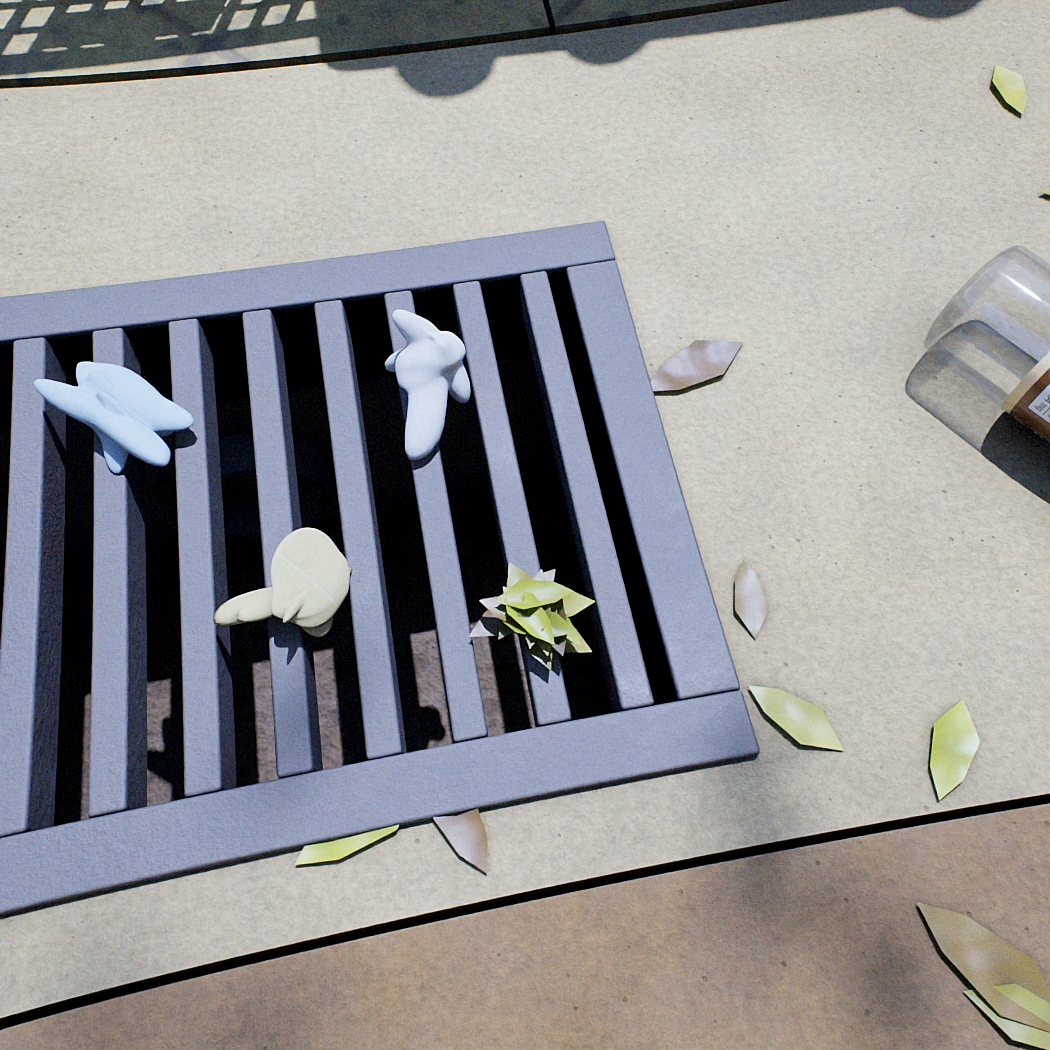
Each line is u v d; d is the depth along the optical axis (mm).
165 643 733
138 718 453
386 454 707
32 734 438
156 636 735
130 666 454
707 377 525
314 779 428
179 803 423
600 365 526
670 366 529
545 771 430
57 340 541
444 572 471
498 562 764
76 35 635
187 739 435
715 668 451
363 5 654
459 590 467
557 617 442
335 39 640
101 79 625
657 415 512
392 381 629
